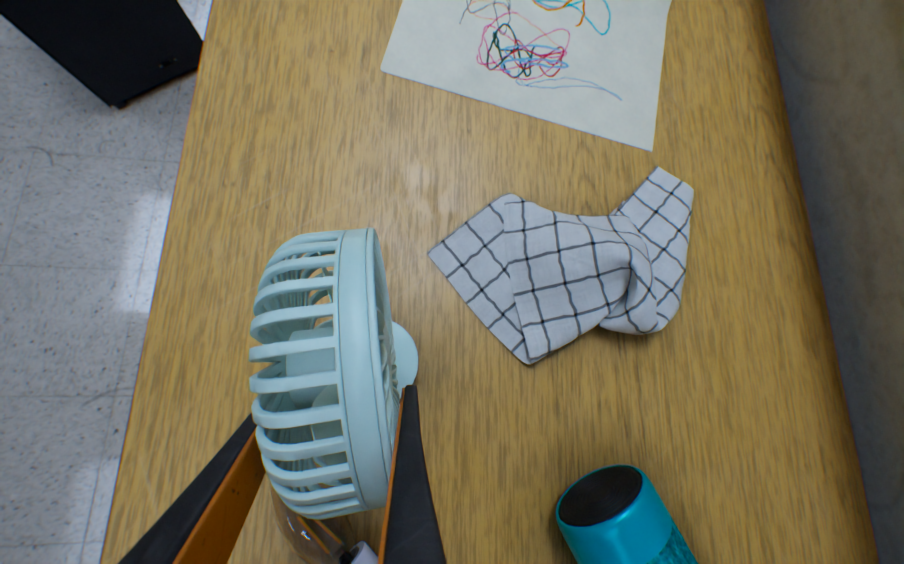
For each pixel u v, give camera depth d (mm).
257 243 307
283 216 315
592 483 285
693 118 402
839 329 383
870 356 356
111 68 954
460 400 304
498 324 321
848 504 333
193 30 1004
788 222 391
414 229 330
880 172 355
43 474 847
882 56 357
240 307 295
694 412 330
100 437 878
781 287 372
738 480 323
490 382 310
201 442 271
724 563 306
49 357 898
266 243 308
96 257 960
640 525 234
